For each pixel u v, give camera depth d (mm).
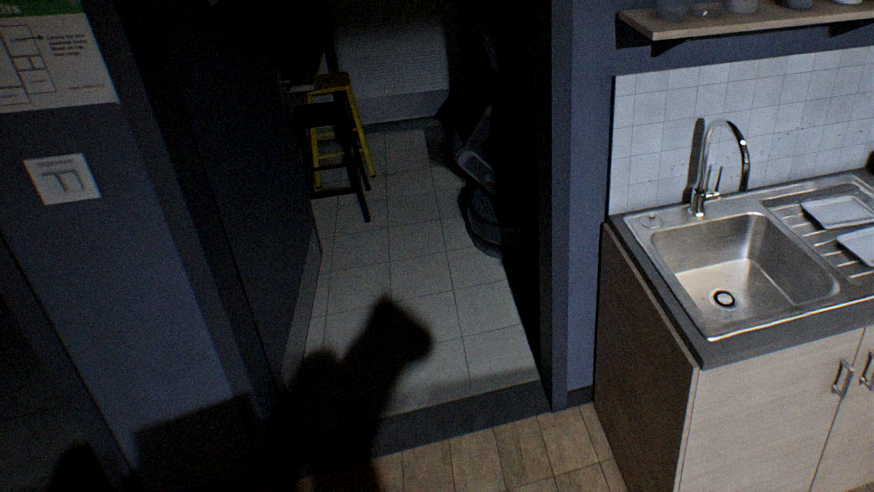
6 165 1184
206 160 1517
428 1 4010
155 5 1320
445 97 4361
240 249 1697
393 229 3068
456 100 4397
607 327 1767
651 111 1548
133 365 1476
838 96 1720
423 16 4046
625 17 1361
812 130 1751
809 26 1615
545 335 1972
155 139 1237
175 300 1429
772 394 1335
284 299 2096
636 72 1519
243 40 1961
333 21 3886
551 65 1432
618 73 1505
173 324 1457
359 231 3054
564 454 1890
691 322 1277
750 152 1717
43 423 2030
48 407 2089
